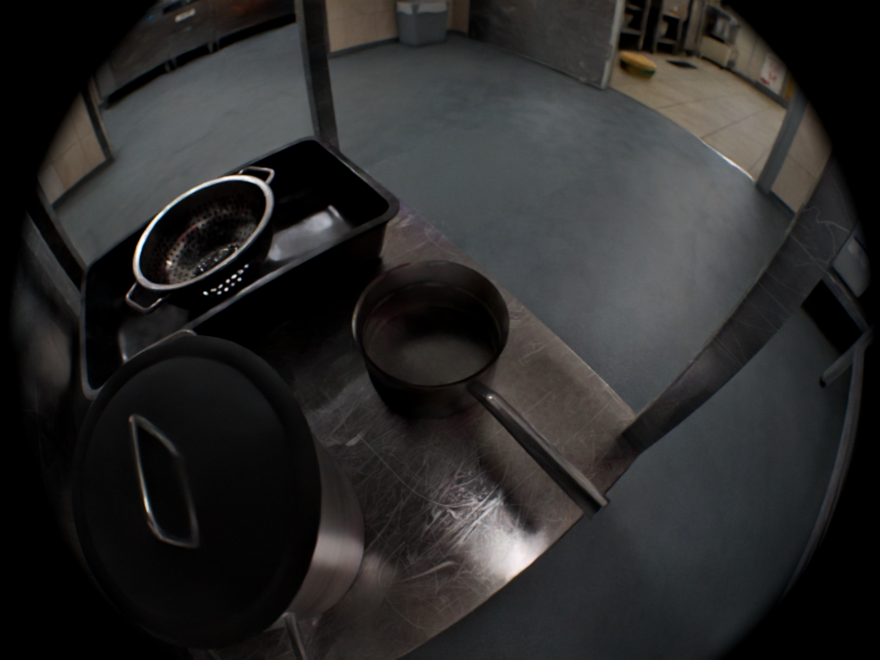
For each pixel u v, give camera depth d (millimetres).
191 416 248
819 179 132
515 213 1036
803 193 1077
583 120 1427
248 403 258
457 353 511
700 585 502
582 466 432
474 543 384
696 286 914
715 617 452
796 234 168
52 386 357
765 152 1625
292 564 197
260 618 173
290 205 684
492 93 1535
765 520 552
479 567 369
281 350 515
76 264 495
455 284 506
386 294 495
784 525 534
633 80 1925
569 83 1709
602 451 442
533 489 419
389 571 364
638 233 1018
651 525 588
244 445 240
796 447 638
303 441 243
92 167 1331
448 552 379
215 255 597
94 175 1366
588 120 1432
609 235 1004
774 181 1197
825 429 652
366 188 572
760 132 1859
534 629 495
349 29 1848
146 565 178
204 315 423
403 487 420
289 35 2596
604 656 449
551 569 557
